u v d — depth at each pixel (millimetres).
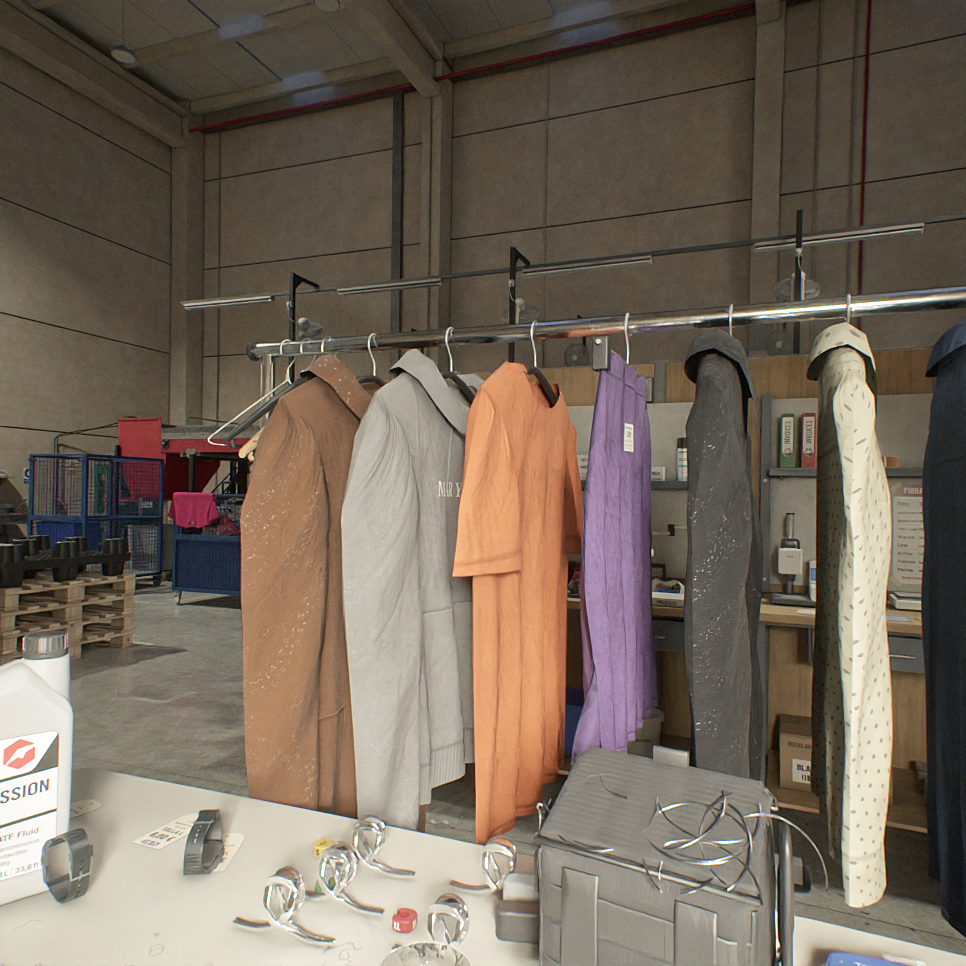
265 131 16315
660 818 504
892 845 2876
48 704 776
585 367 3738
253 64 15107
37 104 13793
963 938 2295
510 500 989
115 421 15306
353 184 15454
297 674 1036
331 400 1143
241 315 16510
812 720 1063
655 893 473
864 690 804
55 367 14083
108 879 804
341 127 15580
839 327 928
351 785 1228
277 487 1034
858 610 786
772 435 3351
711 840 479
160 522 10161
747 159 12533
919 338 11548
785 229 12290
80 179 14575
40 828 775
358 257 15388
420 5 13206
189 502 8456
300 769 1059
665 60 13074
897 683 3188
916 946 712
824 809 952
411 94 14964
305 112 15821
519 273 14038
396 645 1014
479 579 978
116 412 15326
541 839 512
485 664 994
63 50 13941
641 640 1213
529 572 1145
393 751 1008
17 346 13415
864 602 788
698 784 523
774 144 11909
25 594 5886
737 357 922
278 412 1058
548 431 1192
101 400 14999
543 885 512
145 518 9917
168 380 16578
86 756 3676
